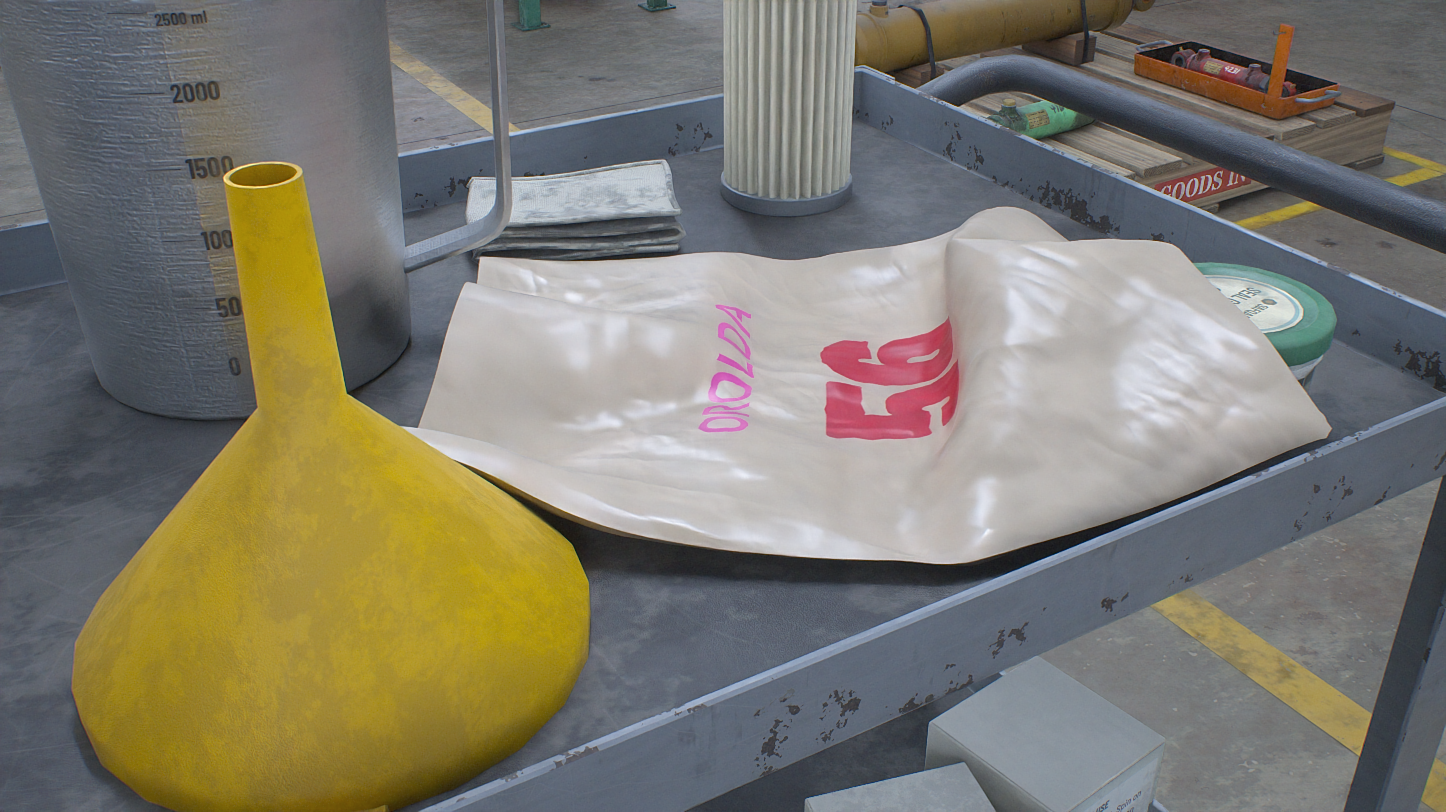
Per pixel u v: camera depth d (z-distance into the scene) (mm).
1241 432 471
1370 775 655
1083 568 424
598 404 544
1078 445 474
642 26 4235
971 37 3191
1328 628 1760
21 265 647
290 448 377
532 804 345
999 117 2819
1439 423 500
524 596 404
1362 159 3165
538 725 396
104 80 472
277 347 367
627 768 357
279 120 494
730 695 366
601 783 354
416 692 372
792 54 691
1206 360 488
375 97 531
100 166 490
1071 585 424
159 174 490
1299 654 1717
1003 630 416
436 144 3326
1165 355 494
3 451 527
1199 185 2884
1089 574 427
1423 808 1499
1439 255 2753
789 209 723
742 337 591
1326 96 2998
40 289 651
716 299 604
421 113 3526
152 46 466
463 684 379
